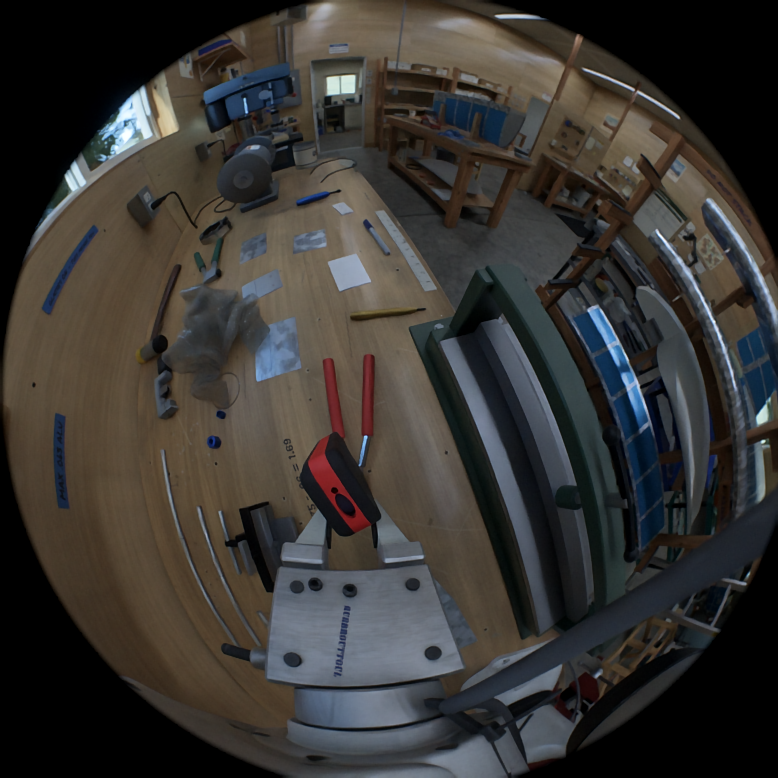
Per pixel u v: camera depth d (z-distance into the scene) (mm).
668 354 496
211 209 480
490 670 173
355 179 526
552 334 181
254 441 287
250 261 388
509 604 236
